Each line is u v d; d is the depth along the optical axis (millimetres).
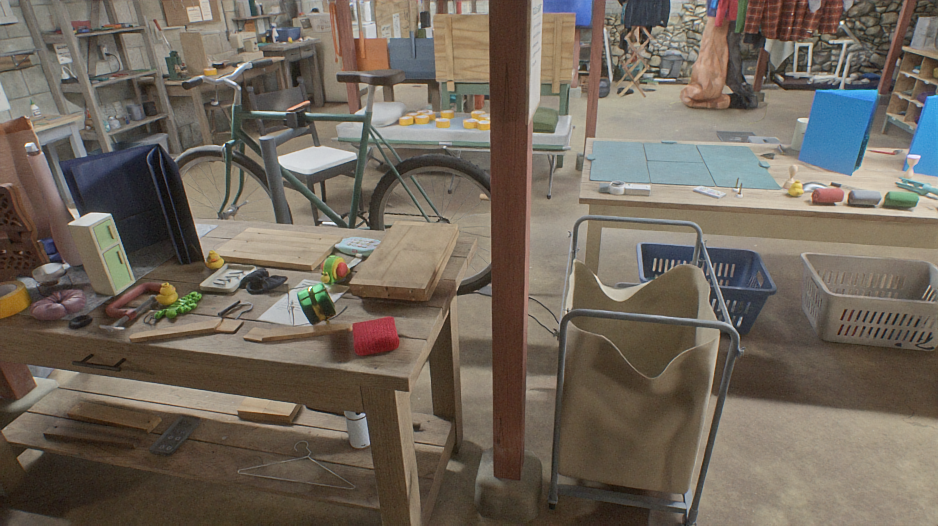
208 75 5225
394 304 1412
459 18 4484
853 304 2429
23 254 1488
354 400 1304
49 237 1829
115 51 4832
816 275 2565
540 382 2368
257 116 2326
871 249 3388
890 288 2728
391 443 1345
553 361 2493
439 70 4713
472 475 1939
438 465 1759
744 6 4889
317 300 1272
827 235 1959
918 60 5327
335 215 2483
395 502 1448
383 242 1614
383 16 5414
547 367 2456
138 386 2127
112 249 1456
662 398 1581
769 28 4198
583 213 3990
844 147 2178
